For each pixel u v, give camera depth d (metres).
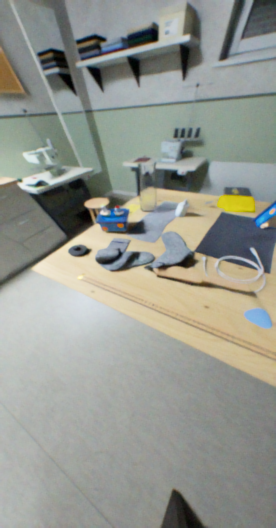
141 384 0.821
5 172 1.347
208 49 1.057
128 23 1.099
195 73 1.174
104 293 0.337
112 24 1.133
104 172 2.350
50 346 0.985
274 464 0.616
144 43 1.052
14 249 1.294
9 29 0.993
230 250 0.410
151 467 0.629
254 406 0.737
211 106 1.296
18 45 1.056
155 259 0.404
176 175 1.720
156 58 1.189
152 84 1.327
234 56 1.103
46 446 0.686
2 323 1.117
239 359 0.236
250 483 0.589
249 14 0.954
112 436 0.696
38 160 1.243
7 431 0.727
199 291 0.326
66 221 2.144
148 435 0.691
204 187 1.896
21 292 1.308
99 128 1.864
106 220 0.443
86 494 0.593
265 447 0.648
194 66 1.146
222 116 1.322
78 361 0.916
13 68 1.089
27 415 0.762
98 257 0.370
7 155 1.301
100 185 2.421
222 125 1.373
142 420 0.726
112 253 0.371
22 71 1.132
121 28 1.132
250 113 1.238
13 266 1.366
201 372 0.843
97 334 1.021
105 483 0.609
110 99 1.553
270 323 0.267
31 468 0.646
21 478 0.629
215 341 0.256
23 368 0.907
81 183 1.754
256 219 0.486
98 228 0.529
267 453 0.637
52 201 1.867
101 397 0.793
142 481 0.607
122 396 0.791
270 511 0.547
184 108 1.378
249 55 1.074
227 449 0.650
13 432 0.723
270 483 0.587
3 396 0.820
